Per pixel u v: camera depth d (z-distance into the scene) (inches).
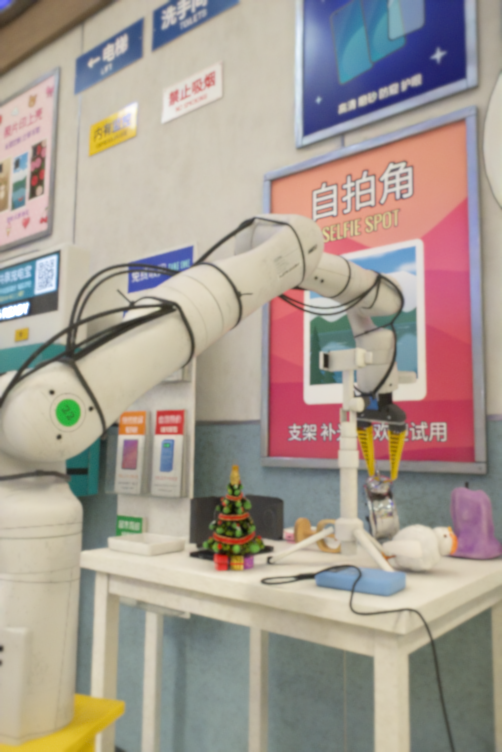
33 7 93.96
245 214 64.93
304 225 32.65
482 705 45.76
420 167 52.74
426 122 52.29
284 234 31.68
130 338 25.04
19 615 21.65
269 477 59.73
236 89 67.47
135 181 76.75
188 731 63.00
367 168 55.97
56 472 23.69
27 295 73.48
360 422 46.75
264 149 64.15
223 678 60.87
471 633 46.72
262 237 32.90
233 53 68.27
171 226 71.87
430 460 49.76
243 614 34.49
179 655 64.74
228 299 28.65
